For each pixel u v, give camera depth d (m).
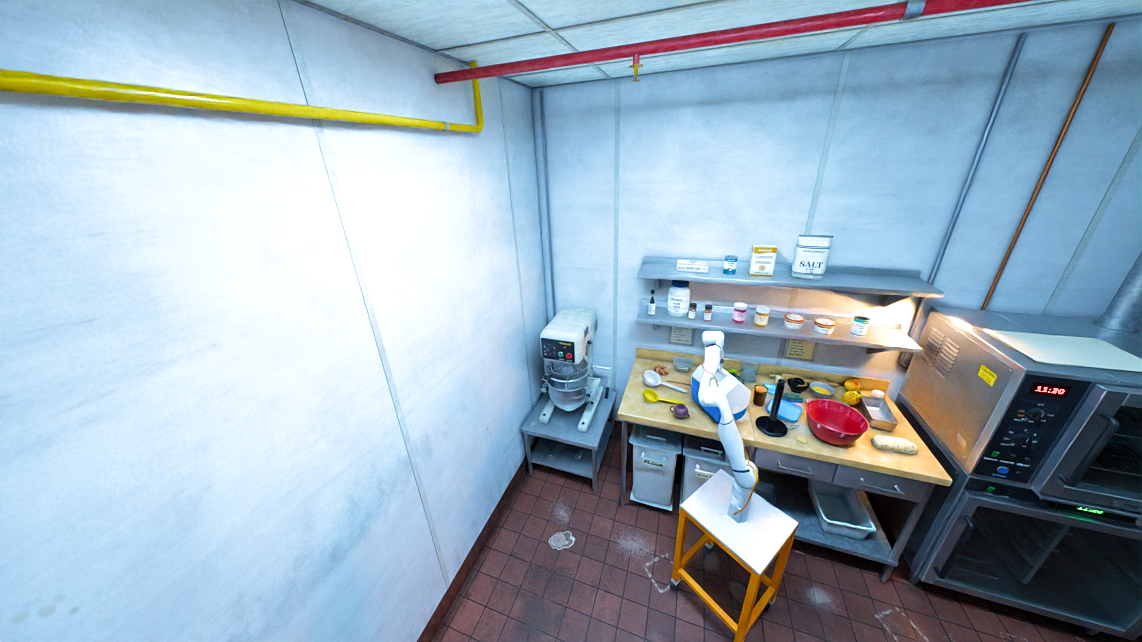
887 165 1.929
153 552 0.842
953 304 2.061
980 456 1.647
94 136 0.704
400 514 1.610
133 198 0.760
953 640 1.833
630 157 2.363
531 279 2.701
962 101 1.742
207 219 0.878
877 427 2.020
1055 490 1.548
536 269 2.771
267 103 0.913
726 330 2.307
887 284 1.978
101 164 0.715
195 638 0.935
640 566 2.227
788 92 1.956
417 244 1.554
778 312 2.396
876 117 1.871
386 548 1.548
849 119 1.911
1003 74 1.663
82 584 0.743
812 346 2.411
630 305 2.771
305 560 1.202
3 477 0.643
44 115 0.649
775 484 2.507
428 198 1.591
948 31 1.589
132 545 0.808
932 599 2.001
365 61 1.239
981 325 1.828
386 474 1.508
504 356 2.407
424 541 1.789
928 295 1.863
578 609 2.029
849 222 2.084
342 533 1.330
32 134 0.639
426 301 1.640
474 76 1.498
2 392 0.635
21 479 0.662
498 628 1.962
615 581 2.155
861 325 2.092
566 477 2.874
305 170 1.085
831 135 1.960
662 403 2.321
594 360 3.087
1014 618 1.906
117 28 0.718
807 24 1.085
